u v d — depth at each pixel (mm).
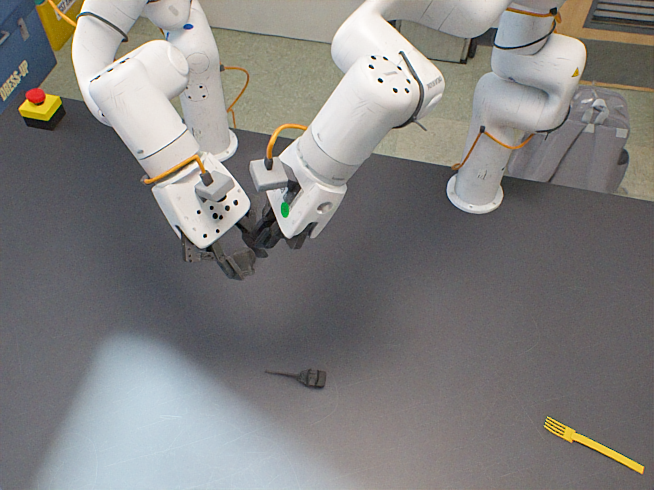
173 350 1116
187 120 1351
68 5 2975
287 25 3042
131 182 1372
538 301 1208
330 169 685
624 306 1207
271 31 3076
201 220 788
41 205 1322
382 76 620
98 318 1153
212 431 1025
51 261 1231
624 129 2171
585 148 2266
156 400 1056
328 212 735
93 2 813
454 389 1085
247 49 3023
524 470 1002
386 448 1016
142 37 3055
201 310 1170
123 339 1127
